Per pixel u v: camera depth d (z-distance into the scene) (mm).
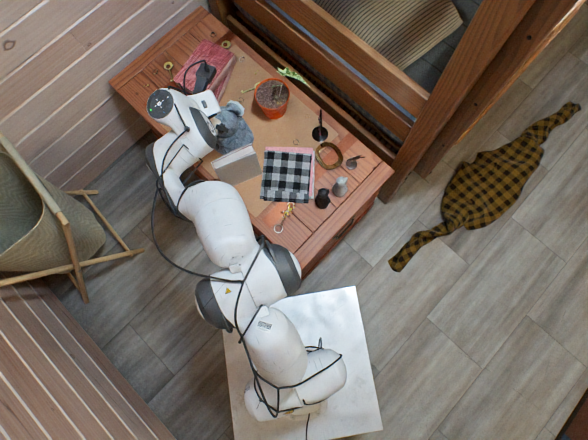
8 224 1545
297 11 1250
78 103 1547
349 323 1342
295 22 1564
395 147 1608
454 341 1727
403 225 1864
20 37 1209
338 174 1406
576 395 1665
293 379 851
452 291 1783
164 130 1459
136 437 1424
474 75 874
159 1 1504
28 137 1480
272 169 1399
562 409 1652
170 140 955
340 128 1452
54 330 1555
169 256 1840
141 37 1557
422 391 1677
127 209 1902
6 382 1140
